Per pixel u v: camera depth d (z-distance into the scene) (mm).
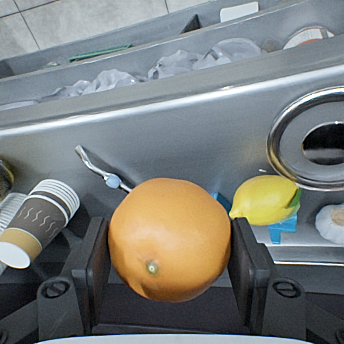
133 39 1234
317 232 456
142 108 409
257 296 124
